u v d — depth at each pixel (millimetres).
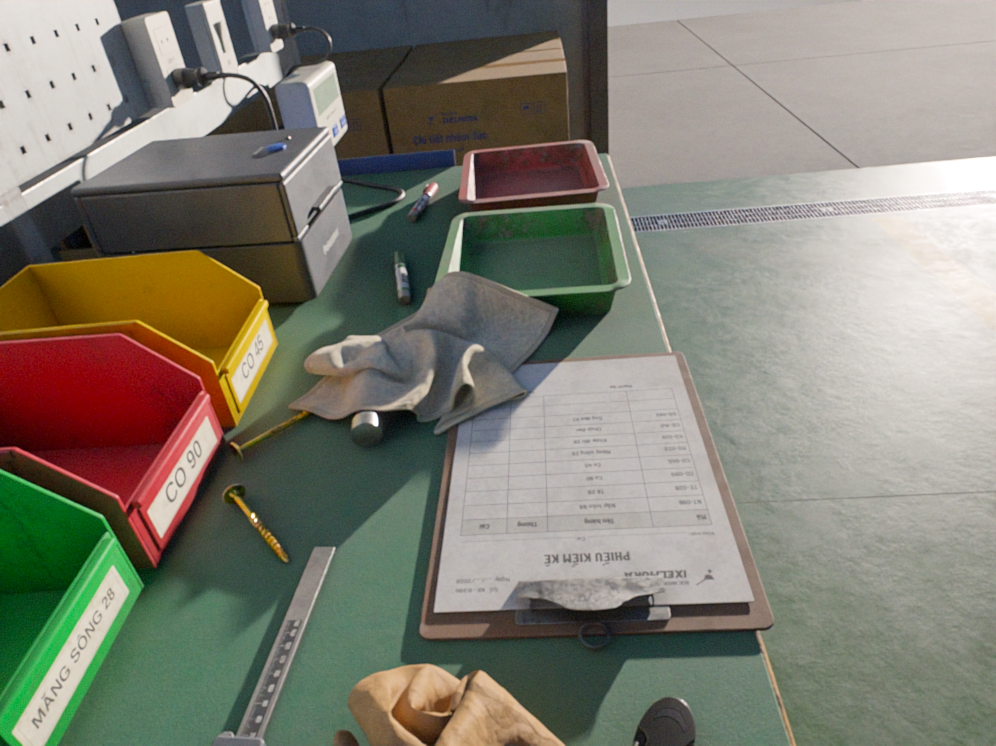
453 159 1283
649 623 448
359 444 625
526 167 1216
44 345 591
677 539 501
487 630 455
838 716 1207
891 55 5191
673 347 2214
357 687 391
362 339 729
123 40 1010
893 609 1368
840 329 2207
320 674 443
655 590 454
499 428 627
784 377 2027
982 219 2760
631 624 448
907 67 4853
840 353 2099
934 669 1260
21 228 796
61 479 476
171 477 550
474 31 2880
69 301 756
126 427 639
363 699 378
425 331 706
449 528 531
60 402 625
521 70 2098
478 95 2070
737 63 5462
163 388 613
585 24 2849
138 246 836
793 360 2093
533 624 455
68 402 625
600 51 2836
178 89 1077
